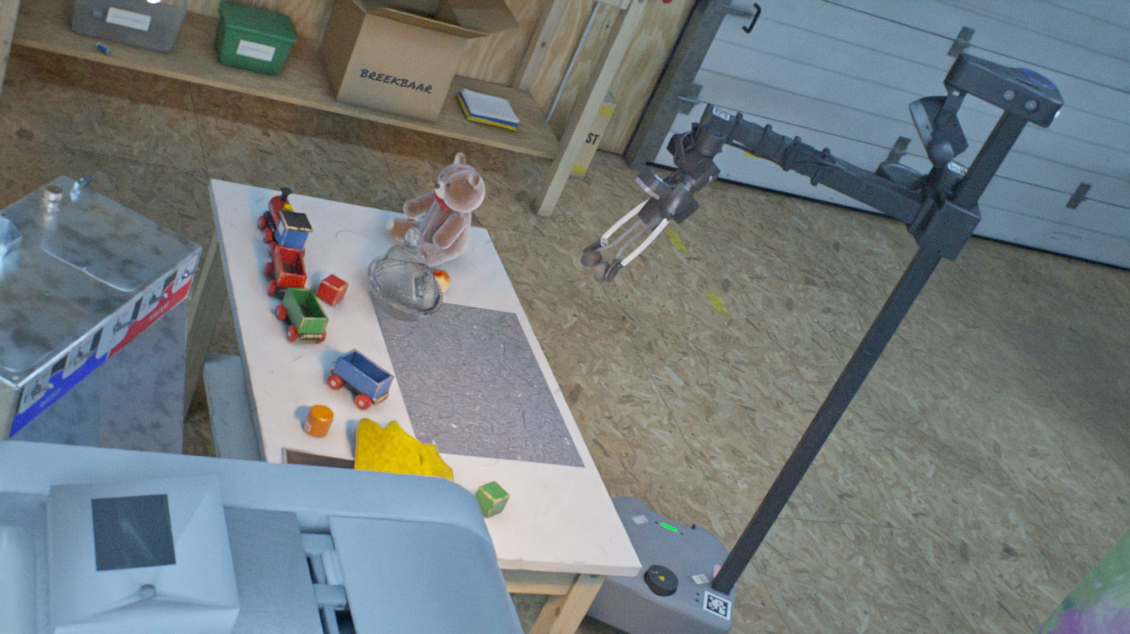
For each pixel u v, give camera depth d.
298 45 4.287
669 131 5.038
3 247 1.798
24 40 3.642
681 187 2.470
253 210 2.680
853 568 3.493
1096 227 6.035
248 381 2.260
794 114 5.162
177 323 2.081
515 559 2.141
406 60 4.055
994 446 4.349
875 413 4.220
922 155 5.476
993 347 4.985
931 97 2.320
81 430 1.921
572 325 3.942
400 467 2.146
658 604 2.856
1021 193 5.770
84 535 1.089
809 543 3.508
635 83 4.925
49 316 1.746
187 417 2.980
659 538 3.007
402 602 1.200
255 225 2.638
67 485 1.128
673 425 3.715
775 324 4.452
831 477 3.813
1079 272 6.022
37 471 1.154
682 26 4.838
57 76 3.963
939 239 2.469
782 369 4.219
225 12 3.943
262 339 2.349
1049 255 6.052
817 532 3.563
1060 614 1.762
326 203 2.812
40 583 1.065
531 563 2.157
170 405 2.151
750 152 2.528
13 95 3.784
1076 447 4.574
